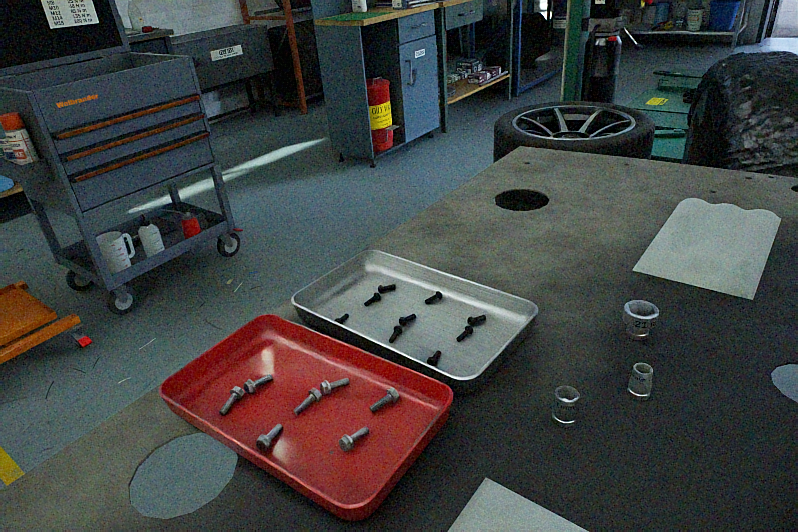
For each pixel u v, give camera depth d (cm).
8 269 275.5
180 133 225.7
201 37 456.2
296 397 47.8
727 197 77.0
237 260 263.9
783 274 59.8
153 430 47.3
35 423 178.4
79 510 40.8
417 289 61.2
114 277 218.9
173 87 218.1
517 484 39.7
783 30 649.5
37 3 214.3
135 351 207.6
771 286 58.0
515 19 480.9
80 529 39.4
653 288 59.4
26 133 189.3
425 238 73.8
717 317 54.3
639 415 44.3
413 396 46.6
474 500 38.0
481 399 47.2
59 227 316.4
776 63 172.3
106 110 200.0
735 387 46.1
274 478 41.9
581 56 282.4
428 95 380.7
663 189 81.0
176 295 240.5
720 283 57.9
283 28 475.8
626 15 666.4
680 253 62.9
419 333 54.2
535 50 533.6
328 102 354.2
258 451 42.9
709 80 192.8
